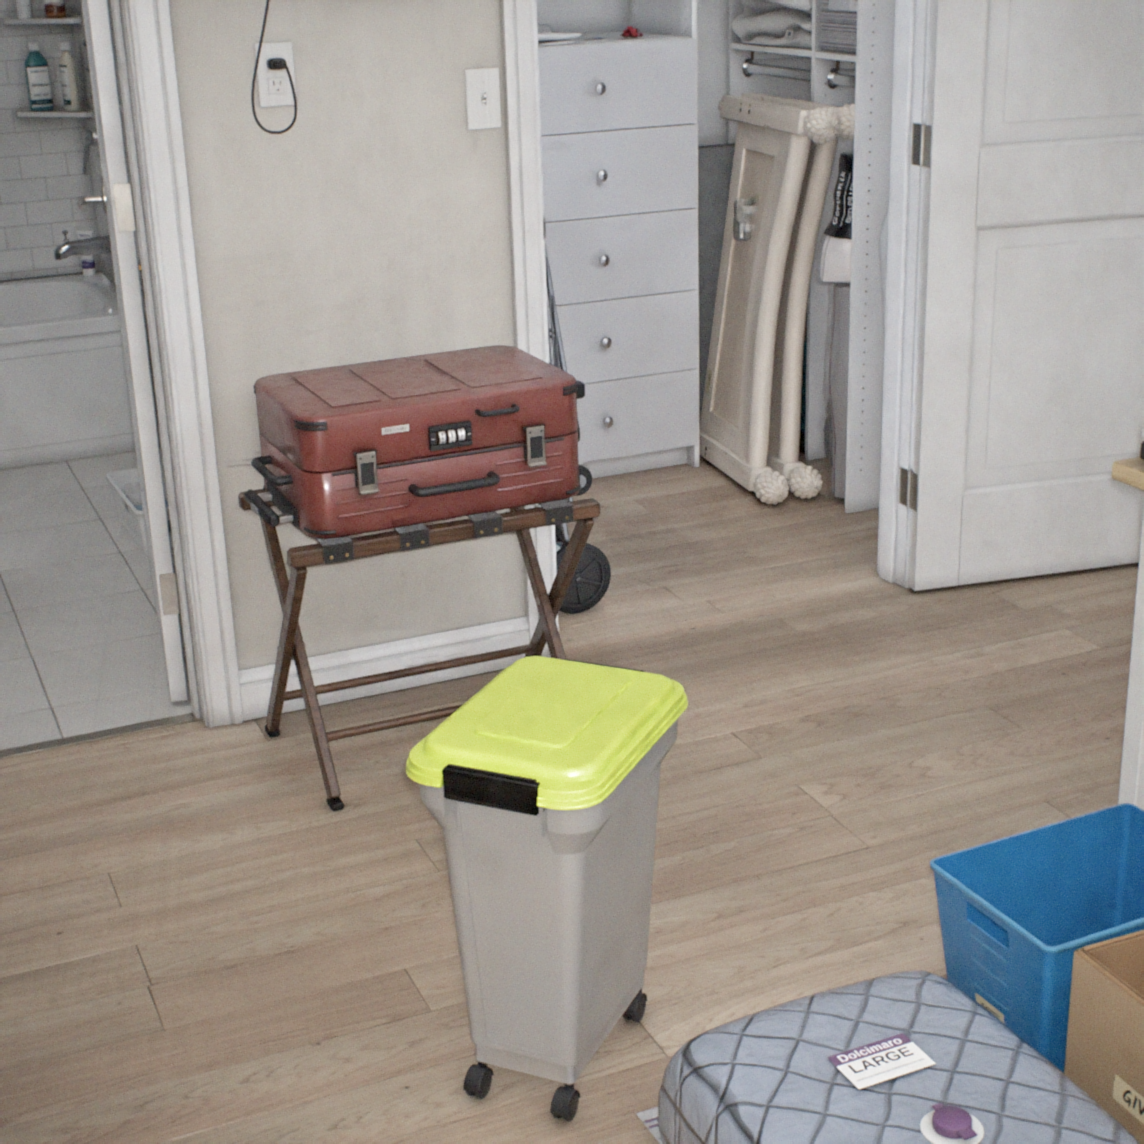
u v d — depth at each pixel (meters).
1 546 4.698
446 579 3.715
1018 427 4.086
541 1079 2.477
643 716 2.335
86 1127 2.407
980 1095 2.083
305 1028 2.607
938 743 3.426
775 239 4.757
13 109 5.795
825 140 4.517
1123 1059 2.175
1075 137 3.892
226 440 3.431
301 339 3.429
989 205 3.882
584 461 4.997
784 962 2.731
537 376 3.228
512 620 3.803
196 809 3.264
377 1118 2.407
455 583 3.726
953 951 2.505
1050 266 3.971
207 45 3.190
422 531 3.133
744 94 5.108
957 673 3.733
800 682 3.714
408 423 3.088
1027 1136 2.013
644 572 4.361
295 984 2.716
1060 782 3.259
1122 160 3.927
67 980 2.746
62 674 3.876
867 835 3.095
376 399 3.109
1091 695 3.609
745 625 4.020
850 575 4.299
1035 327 4.012
